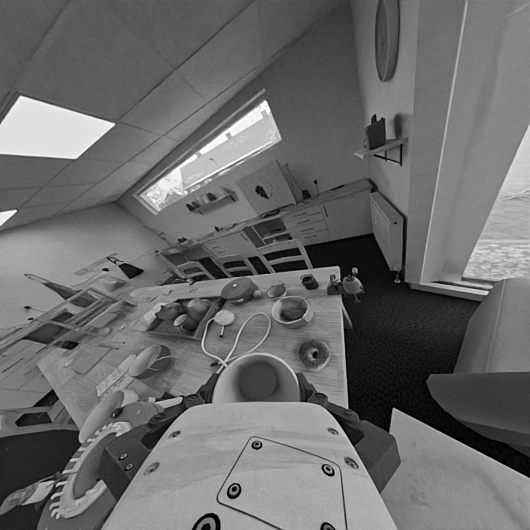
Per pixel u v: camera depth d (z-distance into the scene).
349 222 1.932
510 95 0.477
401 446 0.339
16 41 0.608
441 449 0.318
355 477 0.061
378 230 1.470
